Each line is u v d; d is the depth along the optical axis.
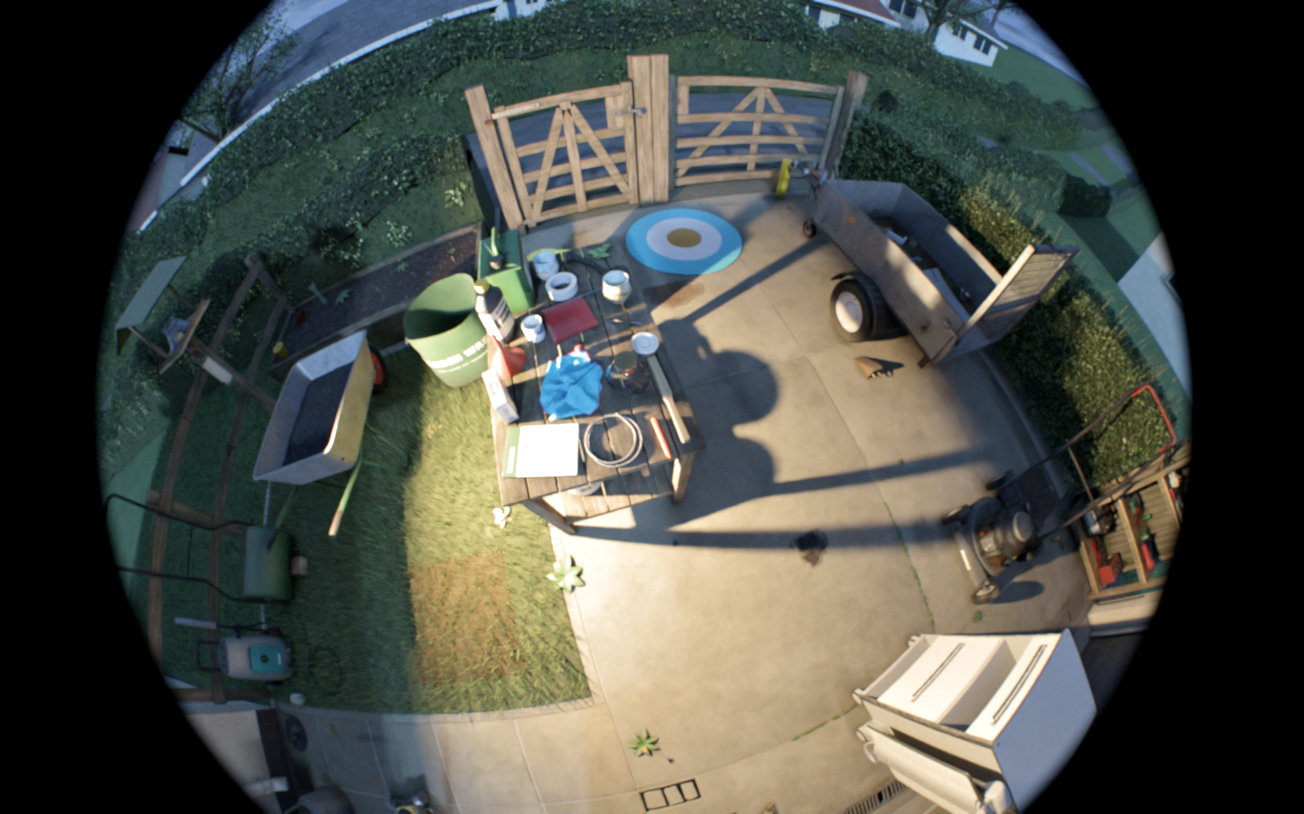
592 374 1.010
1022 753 0.313
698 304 2.186
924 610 1.250
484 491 1.655
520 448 0.935
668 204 2.794
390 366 2.051
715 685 1.210
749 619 1.338
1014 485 1.319
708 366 1.957
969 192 1.609
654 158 2.394
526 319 1.083
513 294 1.103
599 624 1.358
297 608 1.269
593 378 1.008
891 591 1.322
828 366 1.932
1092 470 1.133
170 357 0.767
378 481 1.686
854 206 1.623
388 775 0.912
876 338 2.029
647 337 1.030
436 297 1.840
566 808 0.929
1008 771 0.301
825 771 0.947
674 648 1.299
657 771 1.026
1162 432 0.593
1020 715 0.375
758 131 2.450
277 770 0.688
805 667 1.210
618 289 1.096
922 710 0.699
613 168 2.364
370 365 1.540
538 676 1.242
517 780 0.990
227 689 0.722
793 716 1.106
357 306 2.066
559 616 1.373
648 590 1.424
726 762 1.030
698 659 1.270
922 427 1.714
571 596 1.418
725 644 1.294
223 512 1.190
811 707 1.116
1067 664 0.392
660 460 0.909
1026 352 1.571
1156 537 0.636
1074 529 1.197
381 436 1.569
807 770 0.964
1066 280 1.160
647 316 1.144
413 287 2.083
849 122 2.300
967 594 1.242
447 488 1.665
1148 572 0.593
